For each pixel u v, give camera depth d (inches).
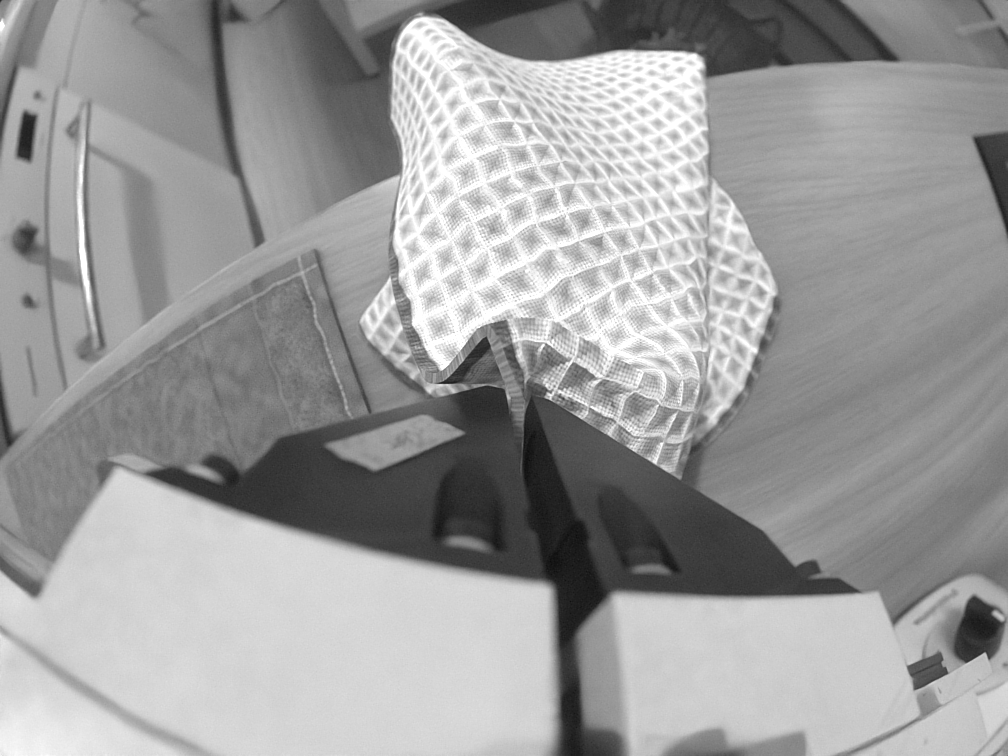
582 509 2.18
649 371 4.24
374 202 7.40
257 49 41.92
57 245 15.43
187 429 7.79
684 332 4.90
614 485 2.55
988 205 6.44
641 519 2.27
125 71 21.49
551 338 3.82
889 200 6.77
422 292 5.09
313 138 42.59
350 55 41.55
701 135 6.03
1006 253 6.49
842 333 7.09
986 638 4.19
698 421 7.28
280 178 43.14
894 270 6.89
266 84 42.29
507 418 3.22
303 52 41.74
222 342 7.60
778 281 7.11
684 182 5.81
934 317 6.88
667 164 5.86
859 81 6.53
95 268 18.53
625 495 2.45
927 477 7.16
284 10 41.27
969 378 6.90
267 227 43.65
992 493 7.02
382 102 41.90
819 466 7.32
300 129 42.58
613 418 4.25
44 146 13.66
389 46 41.25
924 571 7.31
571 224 4.82
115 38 19.45
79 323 16.77
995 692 3.31
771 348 7.21
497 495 2.15
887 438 7.17
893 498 7.25
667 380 4.23
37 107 12.39
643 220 5.27
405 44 5.34
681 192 5.74
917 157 6.58
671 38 35.53
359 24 32.52
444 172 4.82
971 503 7.10
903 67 6.32
